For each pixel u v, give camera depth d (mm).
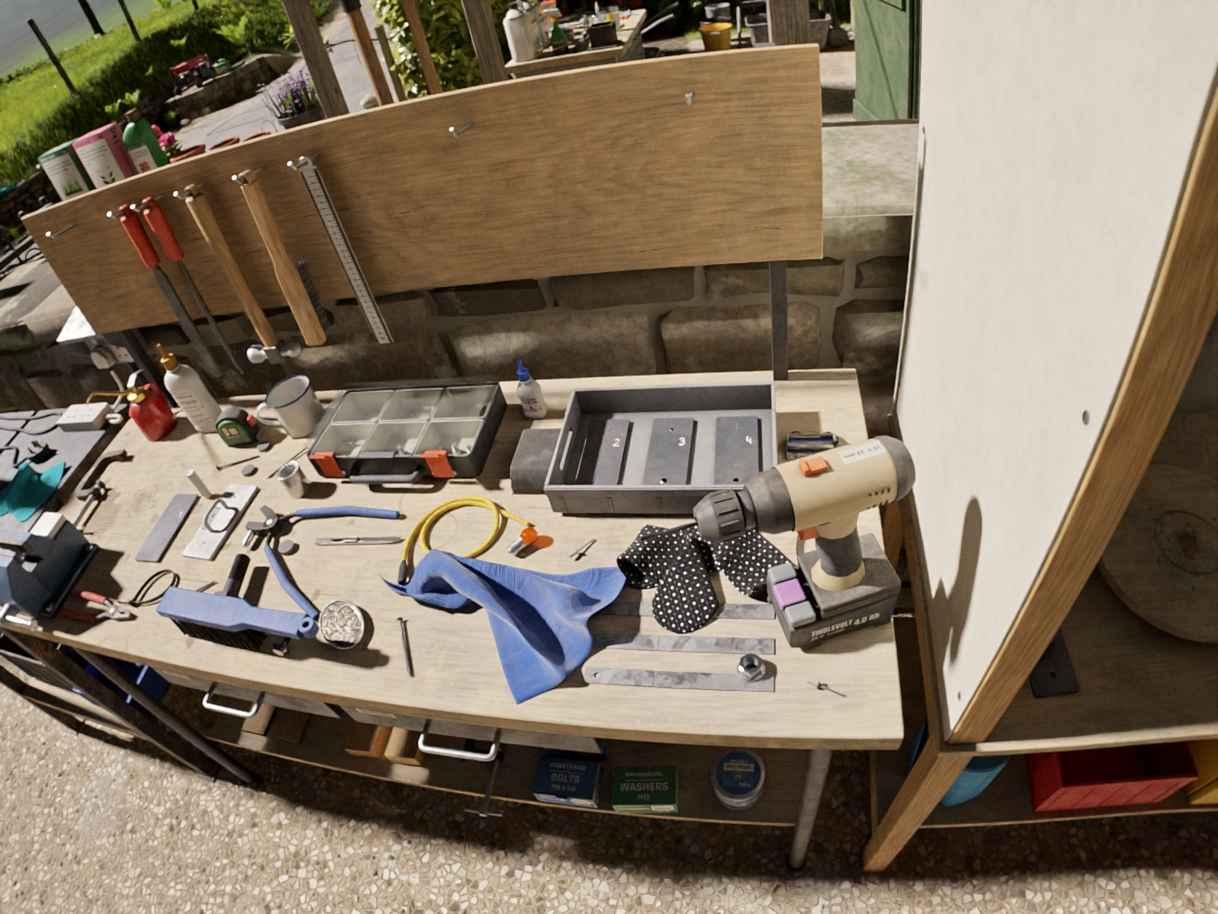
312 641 838
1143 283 294
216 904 1331
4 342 1441
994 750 669
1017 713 691
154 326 1339
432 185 881
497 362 1243
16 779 1636
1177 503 793
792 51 690
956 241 648
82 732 1741
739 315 1091
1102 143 318
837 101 4353
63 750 1699
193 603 826
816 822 1299
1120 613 741
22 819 1536
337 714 881
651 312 1133
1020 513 494
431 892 1321
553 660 746
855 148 1080
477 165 852
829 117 4136
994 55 466
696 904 1224
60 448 1333
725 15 5895
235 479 1117
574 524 907
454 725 812
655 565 813
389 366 1295
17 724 1789
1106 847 1091
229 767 1475
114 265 1061
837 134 1139
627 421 1009
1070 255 382
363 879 1357
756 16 5623
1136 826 1101
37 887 1386
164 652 860
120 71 9559
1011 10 413
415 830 1434
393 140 841
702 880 1258
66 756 1682
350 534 969
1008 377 519
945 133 643
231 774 1595
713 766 1147
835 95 4455
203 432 1239
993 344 554
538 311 1167
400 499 1004
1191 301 285
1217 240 259
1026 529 480
